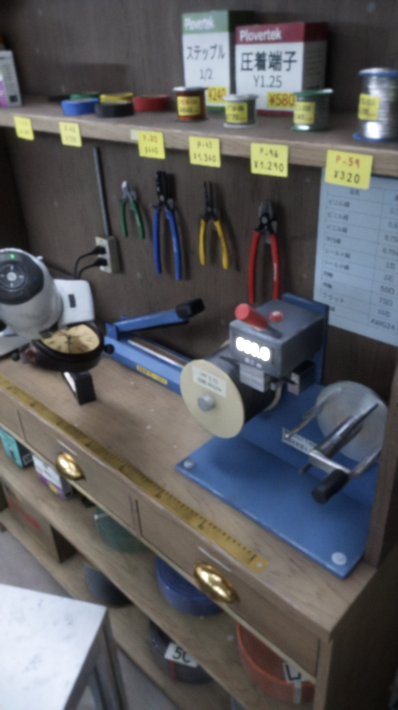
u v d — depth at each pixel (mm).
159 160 1067
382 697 1174
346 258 857
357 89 741
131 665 1461
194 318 1190
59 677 741
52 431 1089
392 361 876
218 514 863
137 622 1471
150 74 993
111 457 992
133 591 1225
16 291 642
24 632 799
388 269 814
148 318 1164
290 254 934
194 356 1247
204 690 1311
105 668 846
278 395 864
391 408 632
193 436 1034
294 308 771
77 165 1266
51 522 1416
